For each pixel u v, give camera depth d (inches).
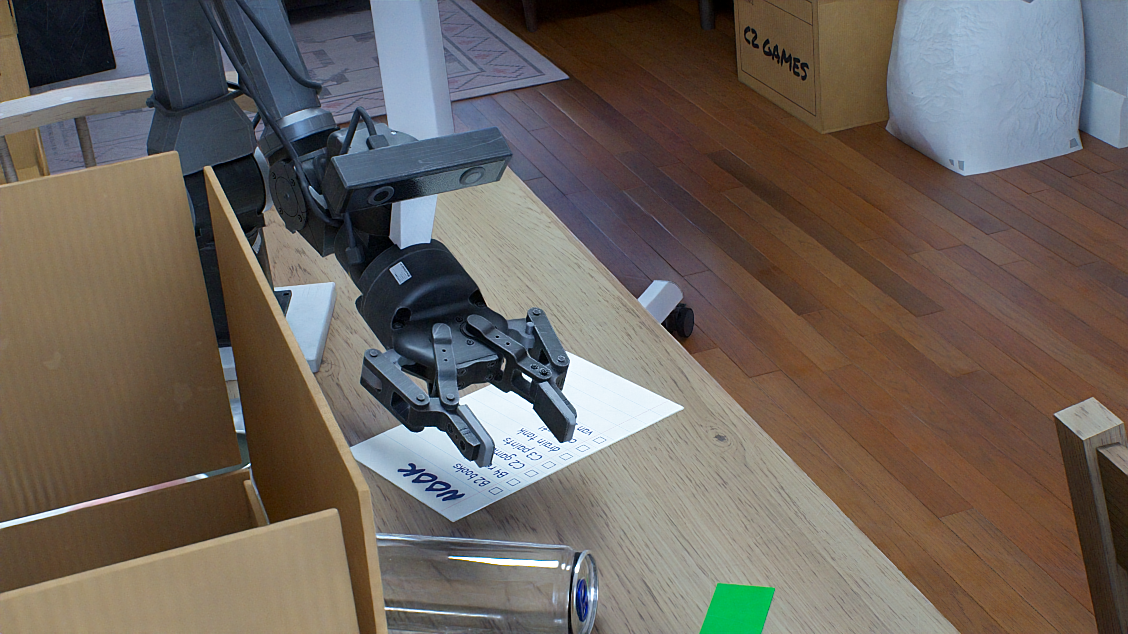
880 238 133.16
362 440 51.09
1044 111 142.22
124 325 29.49
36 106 72.02
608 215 142.45
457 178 45.38
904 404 109.86
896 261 129.14
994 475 101.37
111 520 30.48
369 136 45.02
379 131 46.74
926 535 96.51
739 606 41.83
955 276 125.83
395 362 44.09
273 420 25.58
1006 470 101.73
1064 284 122.97
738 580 42.89
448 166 44.77
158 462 30.56
